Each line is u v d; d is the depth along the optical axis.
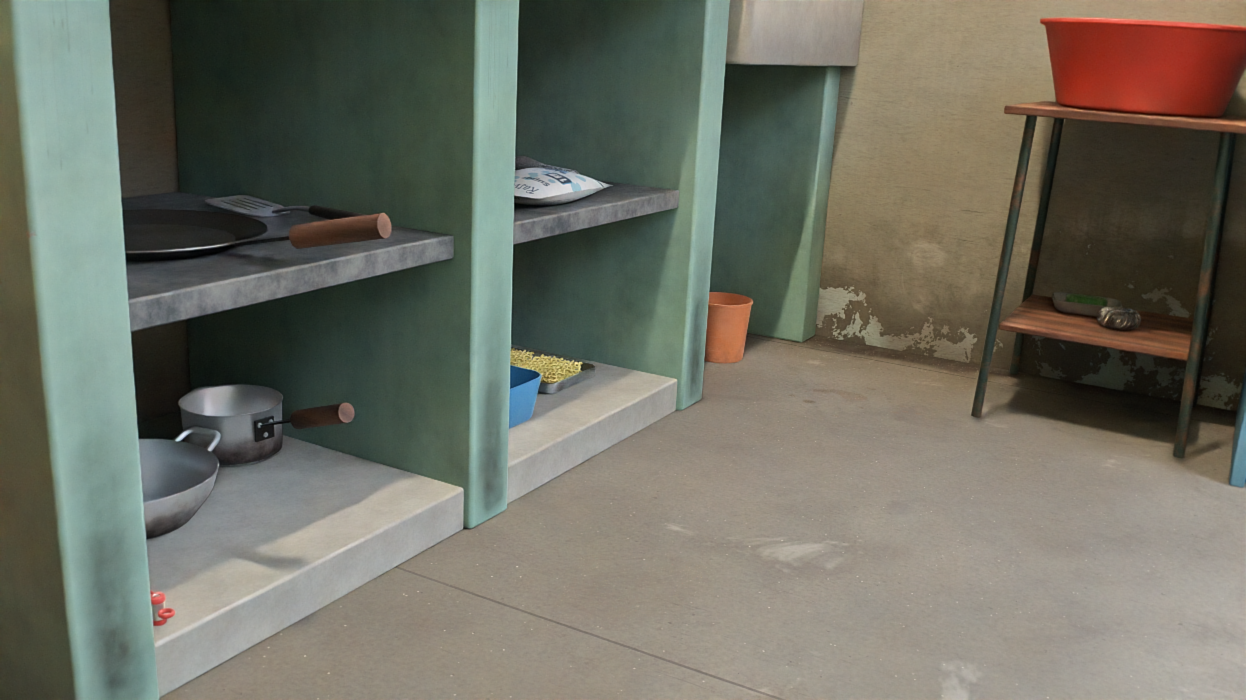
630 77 1.890
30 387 0.905
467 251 1.371
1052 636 1.272
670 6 1.826
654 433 1.866
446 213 1.374
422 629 1.220
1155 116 1.772
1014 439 1.926
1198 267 2.130
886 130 2.374
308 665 1.139
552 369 1.930
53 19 0.843
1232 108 2.044
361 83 1.398
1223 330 2.131
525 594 1.309
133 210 1.338
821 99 2.339
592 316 2.031
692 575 1.377
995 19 2.217
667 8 1.829
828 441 1.870
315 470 1.483
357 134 1.419
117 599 0.991
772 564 1.417
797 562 1.426
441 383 1.437
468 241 1.367
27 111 0.839
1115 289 2.213
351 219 1.121
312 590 1.231
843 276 2.491
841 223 2.467
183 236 1.254
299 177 1.485
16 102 0.835
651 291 1.959
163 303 1.015
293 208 1.426
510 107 1.377
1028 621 1.303
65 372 0.907
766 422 1.949
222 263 1.149
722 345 2.278
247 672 1.120
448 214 1.373
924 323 2.422
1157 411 2.123
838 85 2.391
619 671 1.159
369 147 1.413
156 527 1.234
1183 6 2.048
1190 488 1.741
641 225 1.940
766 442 1.851
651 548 1.444
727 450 1.806
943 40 2.276
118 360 0.949
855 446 1.853
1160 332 1.969
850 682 1.160
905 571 1.415
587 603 1.296
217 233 1.281
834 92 2.377
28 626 0.988
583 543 1.449
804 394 2.117
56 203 0.873
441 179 1.367
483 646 1.193
